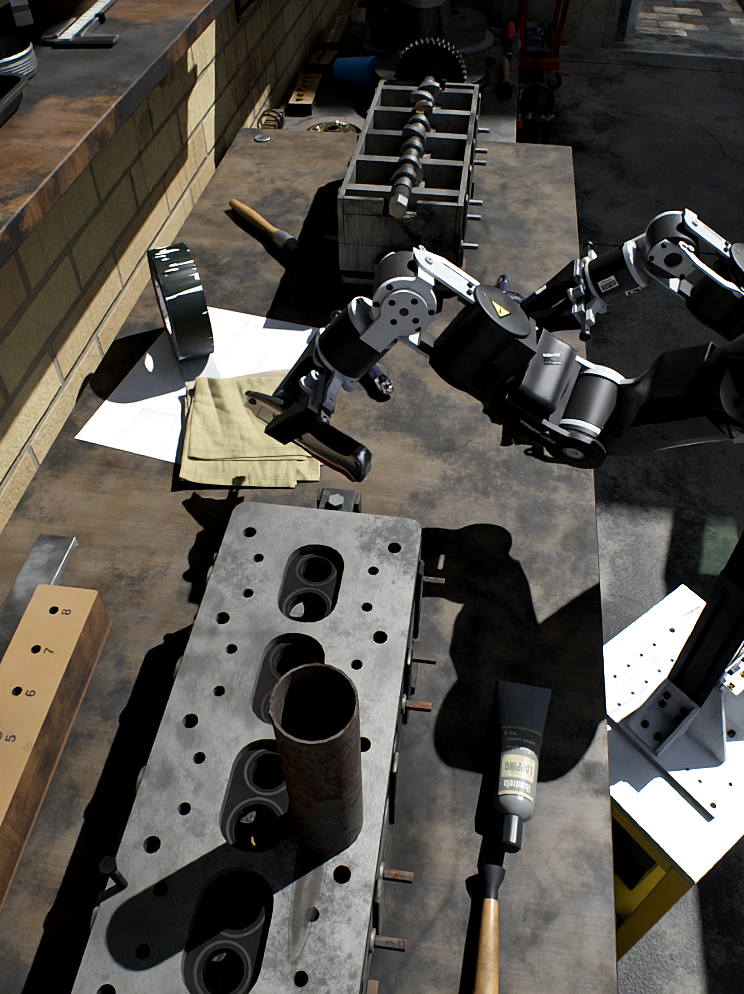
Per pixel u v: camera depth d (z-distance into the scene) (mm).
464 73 1310
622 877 1296
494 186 1394
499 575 827
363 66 1863
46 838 648
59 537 857
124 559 844
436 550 849
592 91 3913
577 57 4236
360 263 1110
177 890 490
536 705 716
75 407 1008
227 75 1526
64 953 589
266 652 615
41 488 914
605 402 748
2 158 554
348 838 495
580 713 722
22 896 617
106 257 1110
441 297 1164
